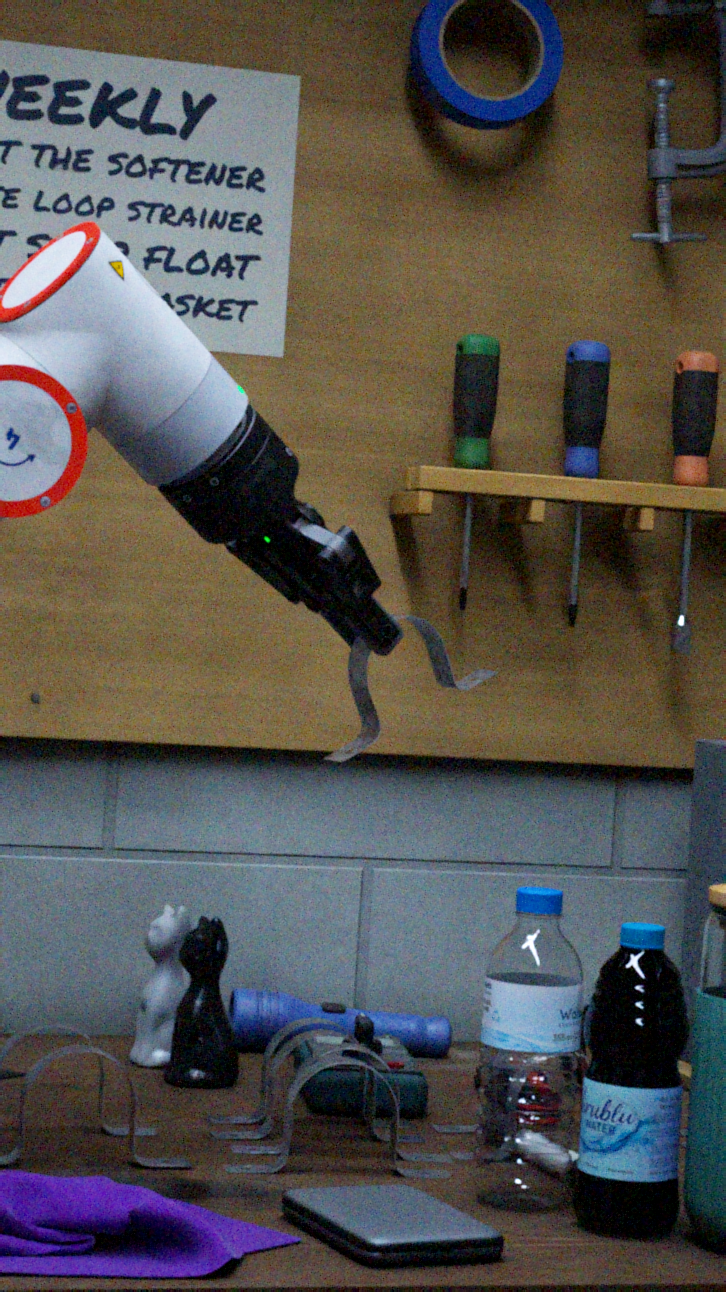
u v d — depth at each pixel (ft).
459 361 6.315
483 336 6.300
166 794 6.421
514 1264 4.387
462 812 6.626
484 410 6.291
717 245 6.691
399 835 6.584
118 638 6.311
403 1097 5.562
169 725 6.351
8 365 4.391
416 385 6.490
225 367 6.360
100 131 6.260
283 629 6.419
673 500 6.407
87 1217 4.233
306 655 6.437
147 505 6.320
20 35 6.204
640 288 6.639
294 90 6.383
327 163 6.412
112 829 6.389
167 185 6.307
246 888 6.483
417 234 6.479
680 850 6.787
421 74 6.294
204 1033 5.778
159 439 4.902
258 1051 6.293
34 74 6.214
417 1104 5.567
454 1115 5.649
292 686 6.430
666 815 6.774
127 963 6.409
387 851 6.576
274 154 6.375
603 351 6.370
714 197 6.685
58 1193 4.261
